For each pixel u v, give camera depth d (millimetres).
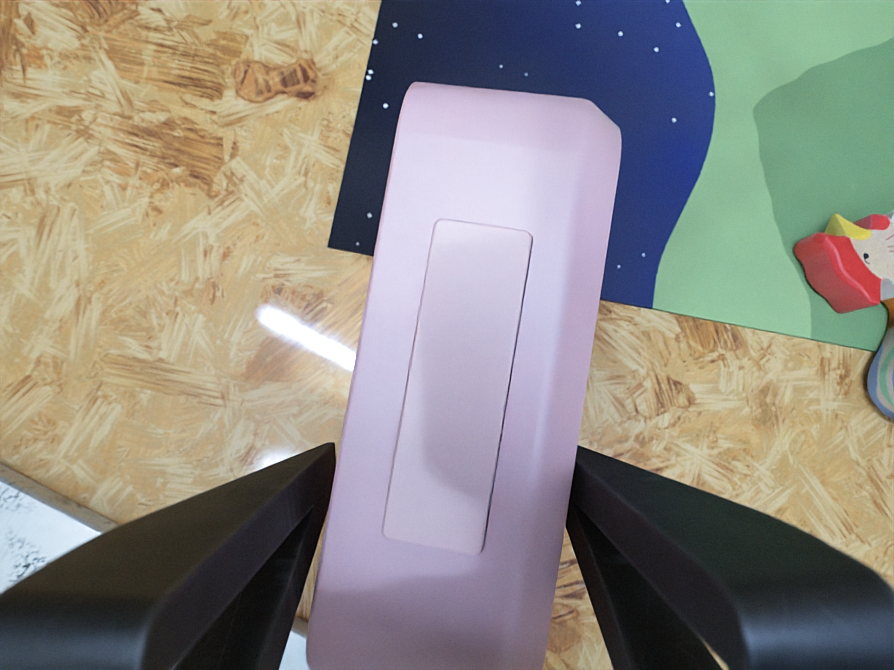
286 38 275
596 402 261
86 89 263
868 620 67
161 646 68
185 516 93
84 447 241
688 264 272
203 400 247
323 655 118
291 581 113
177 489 241
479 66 278
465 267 118
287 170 265
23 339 245
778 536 82
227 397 248
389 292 121
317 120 270
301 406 250
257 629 104
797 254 273
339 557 118
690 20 292
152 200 258
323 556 118
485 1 284
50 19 267
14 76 262
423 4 281
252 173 264
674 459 260
